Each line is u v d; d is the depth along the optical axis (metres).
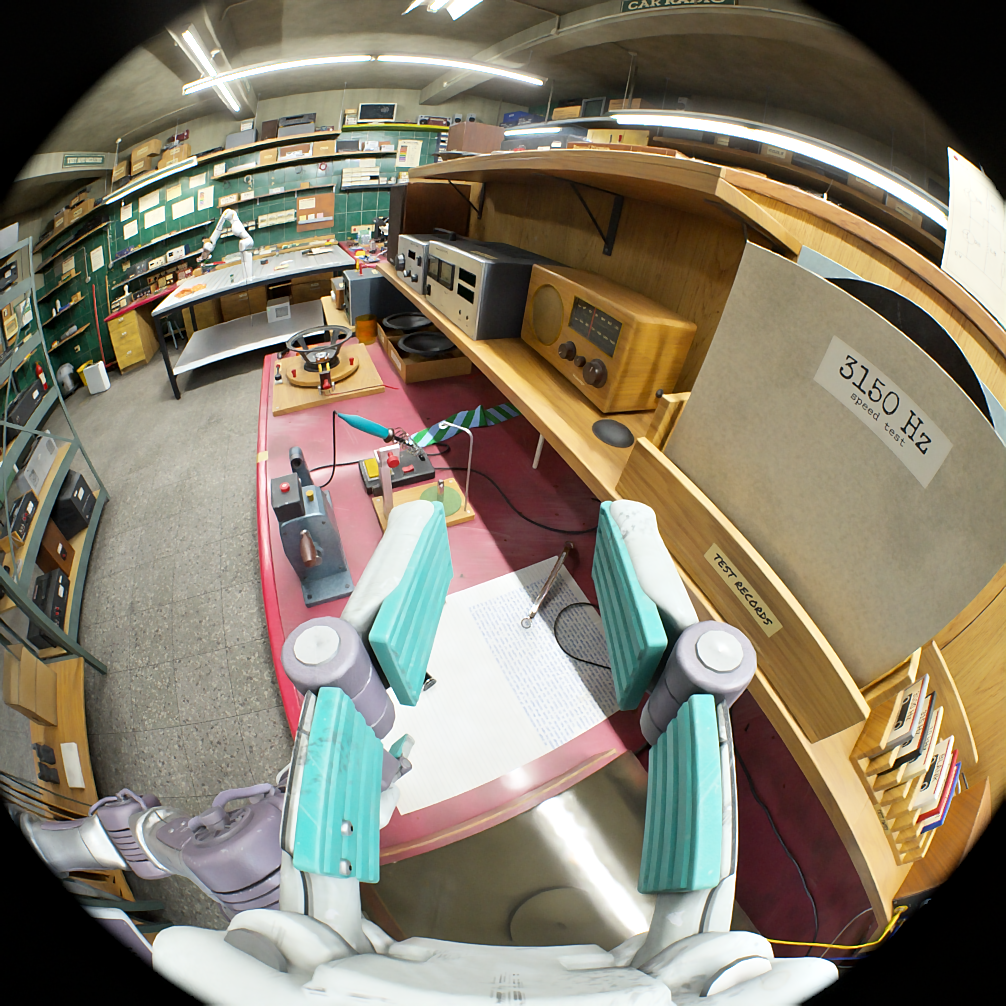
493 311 0.610
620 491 0.395
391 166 3.175
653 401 0.514
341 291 1.394
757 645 0.264
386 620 0.060
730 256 0.389
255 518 1.637
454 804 0.376
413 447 0.779
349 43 0.953
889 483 0.157
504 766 0.423
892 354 0.130
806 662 0.216
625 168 0.264
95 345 2.385
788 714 0.227
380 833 0.327
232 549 1.486
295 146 2.382
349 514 0.694
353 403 0.960
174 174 1.689
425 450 0.856
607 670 0.542
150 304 2.638
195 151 1.647
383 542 0.080
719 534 0.289
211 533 1.519
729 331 0.251
